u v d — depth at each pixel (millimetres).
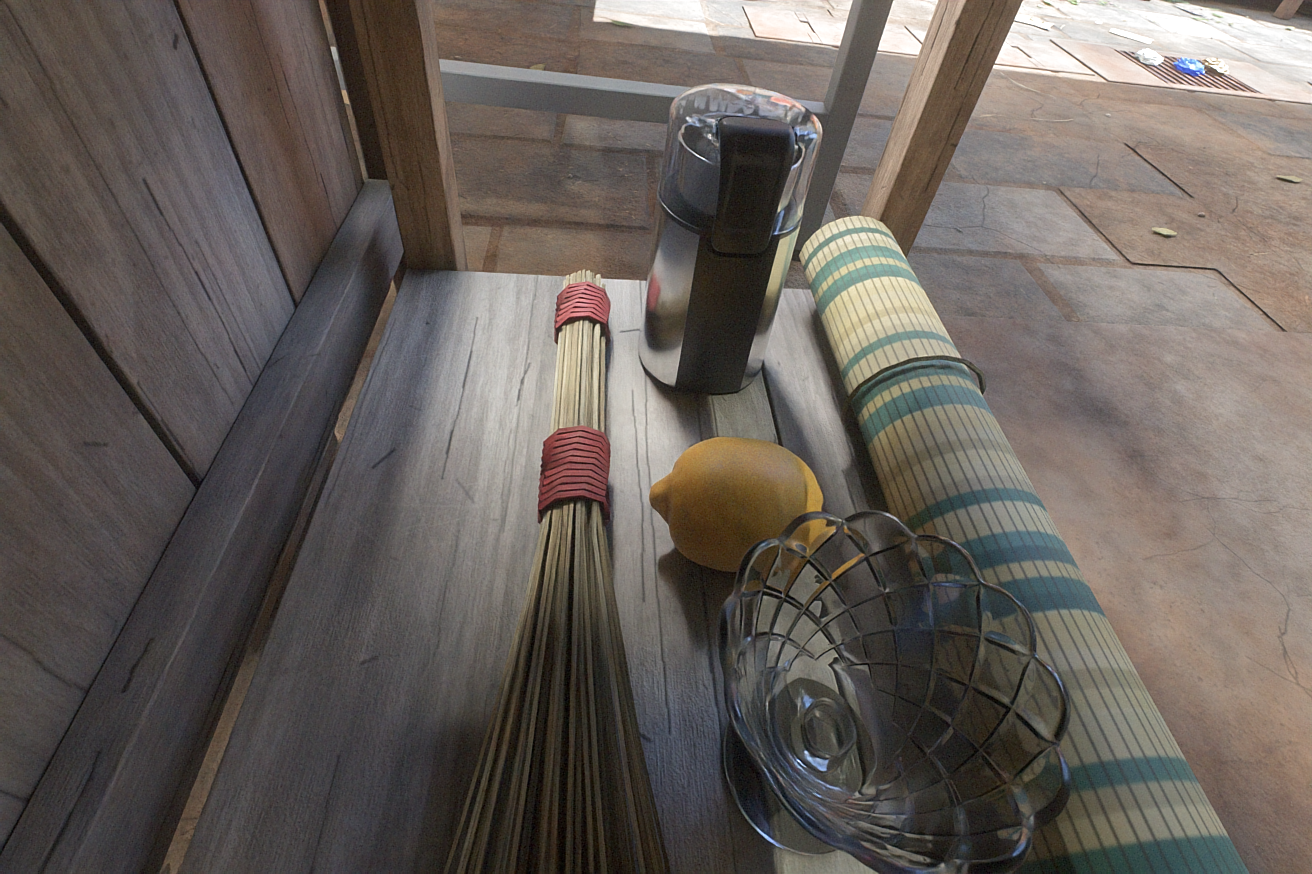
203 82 330
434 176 464
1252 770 492
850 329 425
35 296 234
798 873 268
